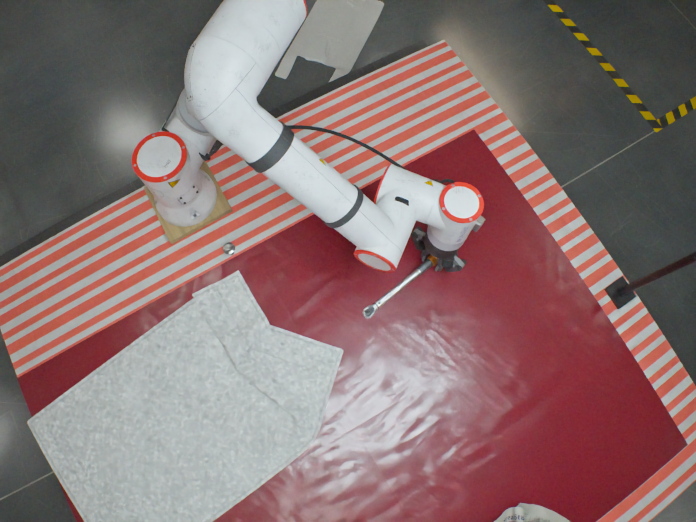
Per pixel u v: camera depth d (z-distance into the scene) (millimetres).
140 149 1020
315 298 1161
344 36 2244
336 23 2267
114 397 1084
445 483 1040
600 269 1186
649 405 1085
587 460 1050
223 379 1100
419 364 1117
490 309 1155
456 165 1265
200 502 1020
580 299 1162
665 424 1071
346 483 1040
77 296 1158
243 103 678
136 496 1021
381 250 868
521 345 1130
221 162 1265
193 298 1154
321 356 1117
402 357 1121
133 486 1027
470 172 1260
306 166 756
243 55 658
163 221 1198
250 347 1112
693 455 1048
